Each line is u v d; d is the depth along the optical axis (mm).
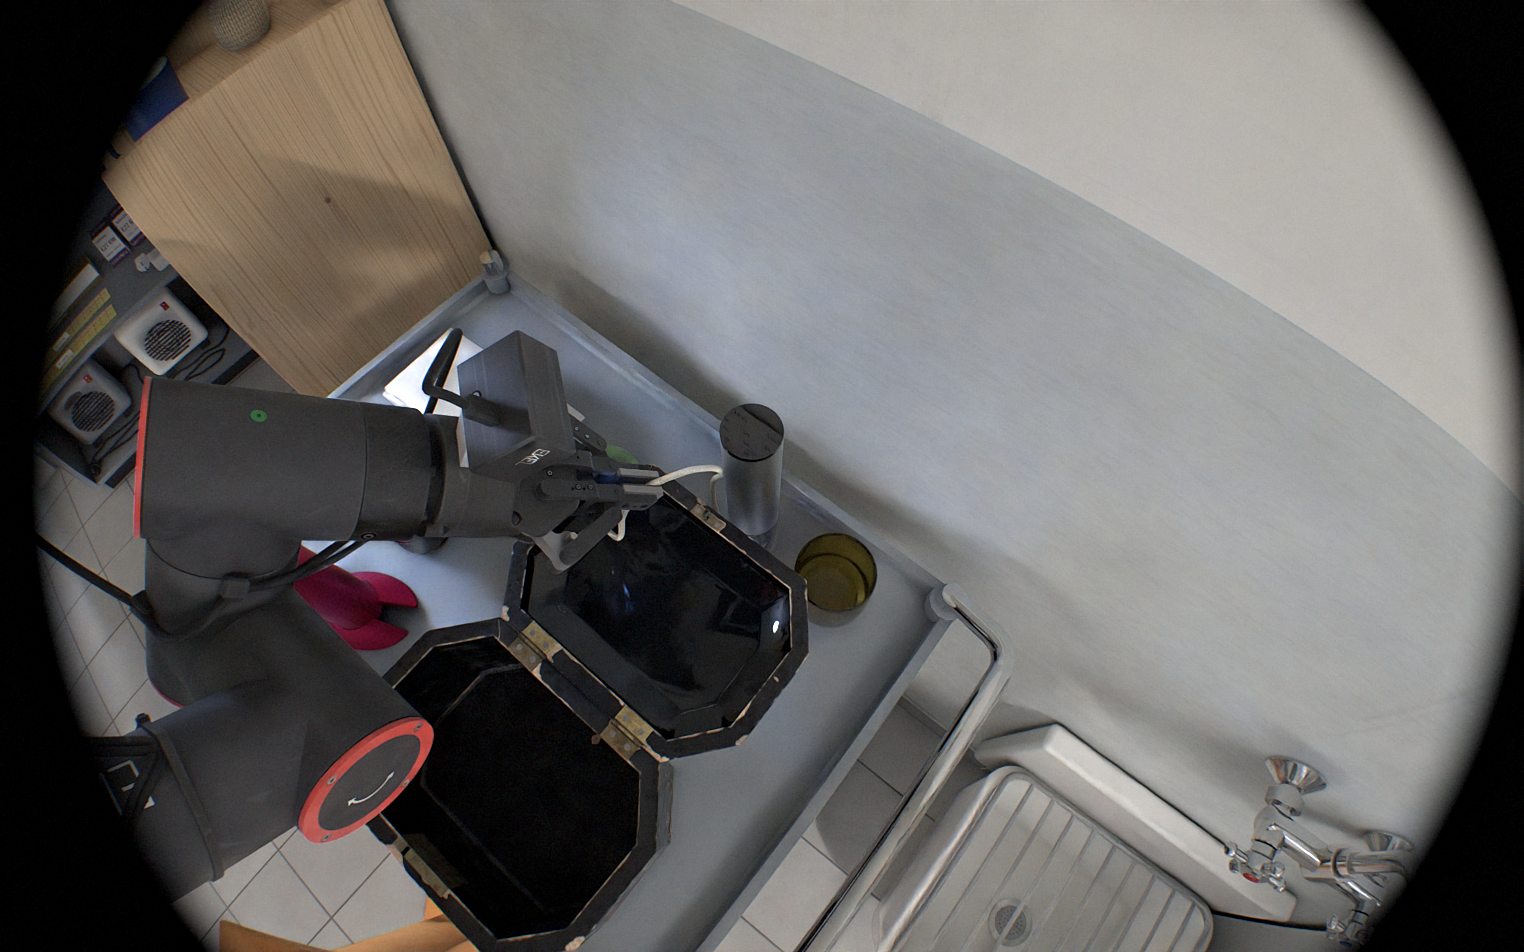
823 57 383
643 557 594
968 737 554
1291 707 533
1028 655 825
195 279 651
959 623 897
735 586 581
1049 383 462
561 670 513
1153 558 523
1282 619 467
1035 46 299
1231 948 974
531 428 314
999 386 499
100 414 1558
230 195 632
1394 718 448
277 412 298
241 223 661
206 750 242
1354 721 486
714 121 488
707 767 594
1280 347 325
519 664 622
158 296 1550
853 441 715
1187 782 785
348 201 757
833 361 625
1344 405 321
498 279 813
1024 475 560
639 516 608
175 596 290
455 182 870
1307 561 412
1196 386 380
